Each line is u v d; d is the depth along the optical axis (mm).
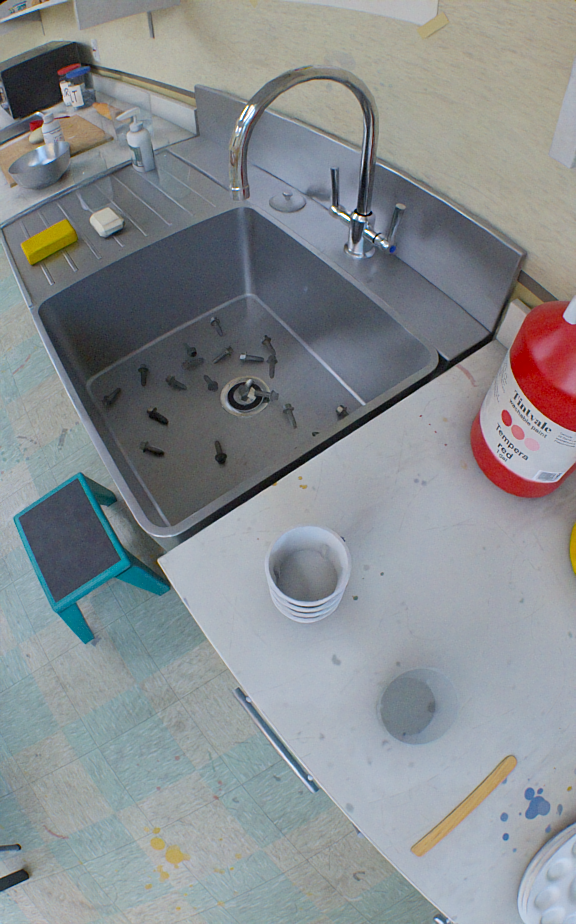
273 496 566
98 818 1064
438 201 610
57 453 1633
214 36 747
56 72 1242
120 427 880
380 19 459
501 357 666
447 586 514
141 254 802
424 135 576
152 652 1322
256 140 867
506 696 452
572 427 416
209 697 1264
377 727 444
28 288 771
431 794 405
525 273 595
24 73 1155
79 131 1115
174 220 844
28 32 1671
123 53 1095
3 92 1211
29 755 1141
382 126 626
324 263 764
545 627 485
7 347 1894
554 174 450
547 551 528
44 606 1375
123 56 1110
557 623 486
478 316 690
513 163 490
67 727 1198
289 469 603
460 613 499
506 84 407
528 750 420
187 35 807
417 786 411
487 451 542
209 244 879
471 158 540
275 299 972
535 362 408
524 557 526
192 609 505
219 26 709
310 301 866
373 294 722
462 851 368
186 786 1134
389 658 479
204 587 516
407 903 934
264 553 535
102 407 902
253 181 897
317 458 589
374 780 417
